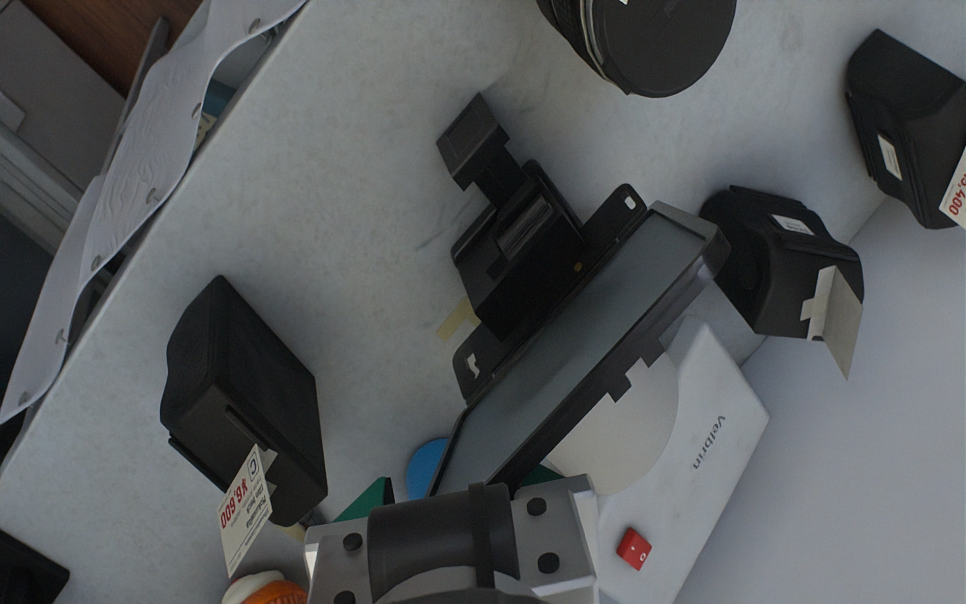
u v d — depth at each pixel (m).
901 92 0.421
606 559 0.442
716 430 0.468
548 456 0.342
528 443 0.235
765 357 0.558
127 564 0.492
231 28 0.384
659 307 0.225
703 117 0.458
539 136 0.434
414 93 0.401
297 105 0.386
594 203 0.465
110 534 0.477
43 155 0.975
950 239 0.487
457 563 0.188
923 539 0.425
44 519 0.456
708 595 0.512
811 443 0.505
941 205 0.424
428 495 0.311
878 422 0.476
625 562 0.452
